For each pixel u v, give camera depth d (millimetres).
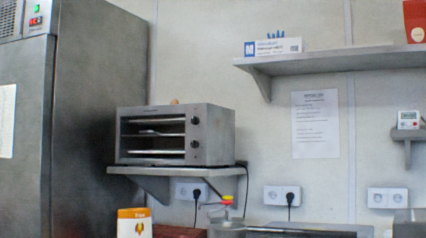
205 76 2050
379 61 1554
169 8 2172
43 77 1538
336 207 1737
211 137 1641
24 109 1574
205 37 2066
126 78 2008
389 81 1677
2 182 1610
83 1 1732
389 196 1607
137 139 1904
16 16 1657
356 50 1472
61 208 1596
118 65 1953
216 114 1688
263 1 1945
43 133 1531
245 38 1972
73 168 1668
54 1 1578
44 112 1538
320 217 1763
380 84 1692
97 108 1814
